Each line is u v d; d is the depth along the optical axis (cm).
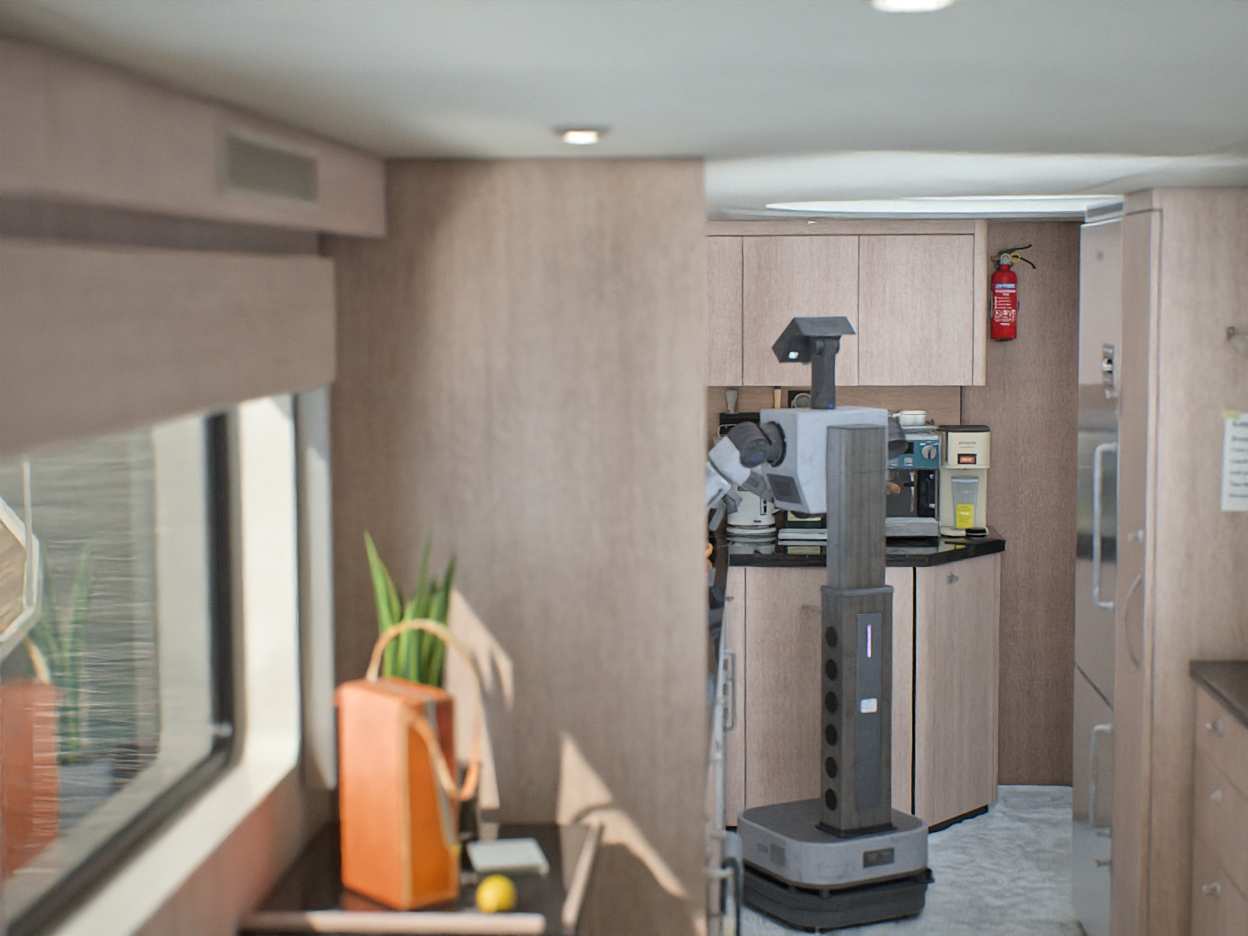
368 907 279.5
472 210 319.4
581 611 324.3
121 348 201.1
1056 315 672.5
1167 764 440.8
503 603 324.9
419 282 320.9
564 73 192.3
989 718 645.5
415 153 307.2
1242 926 395.8
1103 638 490.6
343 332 322.4
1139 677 444.4
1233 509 434.7
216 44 167.8
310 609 305.5
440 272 320.6
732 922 357.7
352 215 292.9
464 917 269.1
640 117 243.3
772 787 621.9
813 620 616.4
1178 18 154.6
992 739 647.7
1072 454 676.4
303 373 281.7
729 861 393.7
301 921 270.0
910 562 611.5
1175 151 312.2
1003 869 591.5
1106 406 486.5
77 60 174.4
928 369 639.6
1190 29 161.3
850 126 259.0
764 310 641.0
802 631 616.9
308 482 303.7
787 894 533.0
